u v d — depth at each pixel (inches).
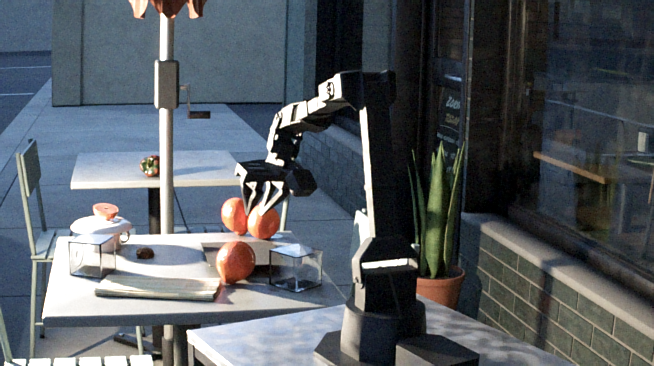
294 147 67.07
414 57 186.48
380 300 53.05
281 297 69.70
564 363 53.20
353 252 86.93
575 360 113.52
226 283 72.24
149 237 86.12
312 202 237.57
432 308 63.29
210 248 81.03
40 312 133.33
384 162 53.48
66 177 262.04
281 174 67.09
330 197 244.36
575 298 113.80
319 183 256.44
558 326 118.67
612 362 104.28
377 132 53.39
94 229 78.86
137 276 73.61
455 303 142.94
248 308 66.88
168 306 66.57
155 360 128.61
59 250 80.27
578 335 112.86
